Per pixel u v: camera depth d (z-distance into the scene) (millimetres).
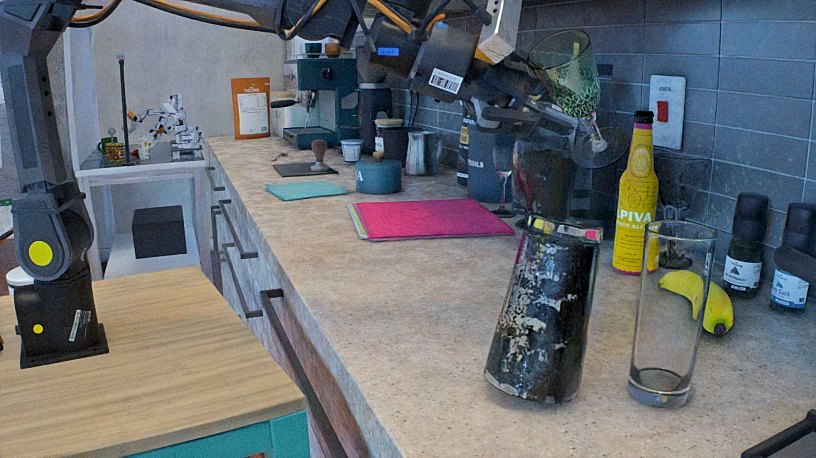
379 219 1074
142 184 3660
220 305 749
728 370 538
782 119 719
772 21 710
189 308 737
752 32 744
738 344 591
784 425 438
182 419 495
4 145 2662
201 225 2782
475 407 495
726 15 782
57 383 539
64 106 3297
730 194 820
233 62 3694
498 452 433
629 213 791
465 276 814
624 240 804
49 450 433
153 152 3000
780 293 662
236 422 509
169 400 524
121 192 3621
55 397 513
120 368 578
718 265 847
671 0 877
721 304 613
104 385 542
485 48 524
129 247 3187
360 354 591
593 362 568
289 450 545
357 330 646
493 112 560
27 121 534
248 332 672
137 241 2968
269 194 1339
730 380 519
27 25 496
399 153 1671
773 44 714
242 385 556
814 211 624
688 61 865
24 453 425
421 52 579
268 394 542
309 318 702
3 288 2812
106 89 3436
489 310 699
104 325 678
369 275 818
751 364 546
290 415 538
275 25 553
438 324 661
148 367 583
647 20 934
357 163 1344
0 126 2633
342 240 982
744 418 455
